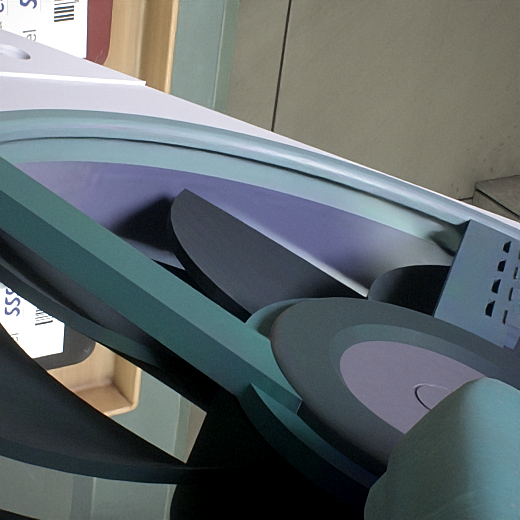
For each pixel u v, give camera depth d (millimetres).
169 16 513
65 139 169
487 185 2104
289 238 193
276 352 132
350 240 194
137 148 177
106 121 171
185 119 182
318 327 140
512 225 193
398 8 1877
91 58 512
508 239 188
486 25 1977
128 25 526
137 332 160
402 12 1883
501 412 96
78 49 507
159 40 522
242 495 128
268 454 125
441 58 1959
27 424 130
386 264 195
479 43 1985
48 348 560
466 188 2106
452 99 2007
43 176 170
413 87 1956
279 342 134
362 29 1860
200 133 180
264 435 126
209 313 135
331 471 121
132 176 179
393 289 177
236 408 130
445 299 161
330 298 147
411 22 1900
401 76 1934
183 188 184
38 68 177
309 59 1835
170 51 518
